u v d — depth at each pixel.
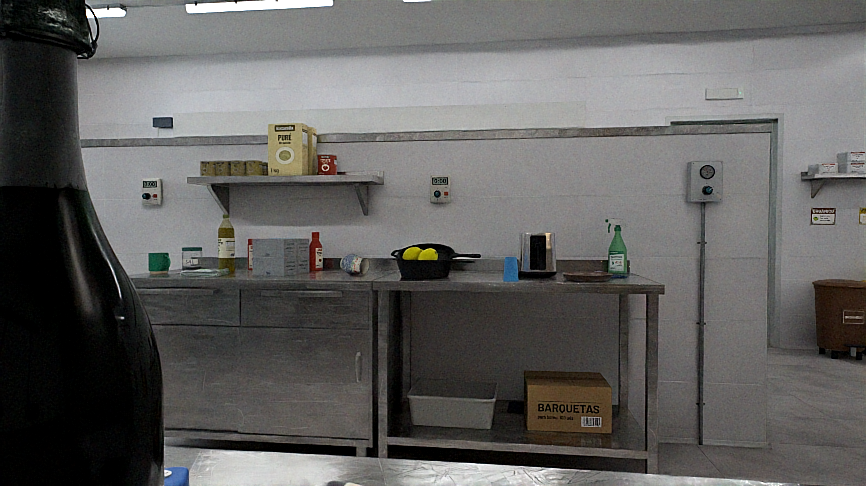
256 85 5.829
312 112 5.719
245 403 2.511
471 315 3.030
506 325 3.005
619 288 2.241
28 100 0.217
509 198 2.985
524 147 2.968
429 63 5.578
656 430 2.265
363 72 5.672
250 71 5.834
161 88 5.974
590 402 2.467
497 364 3.017
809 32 5.105
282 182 2.899
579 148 2.929
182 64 5.934
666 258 2.885
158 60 5.970
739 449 2.810
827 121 5.102
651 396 2.264
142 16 4.868
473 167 3.007
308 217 3.140
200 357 2.557
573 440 2.379
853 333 4.686
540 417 2.490
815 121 5.115
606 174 2.914
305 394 2.472
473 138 2.995
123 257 3.300
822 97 5.103
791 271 5.175
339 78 5.707
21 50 0.216
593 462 2.643
